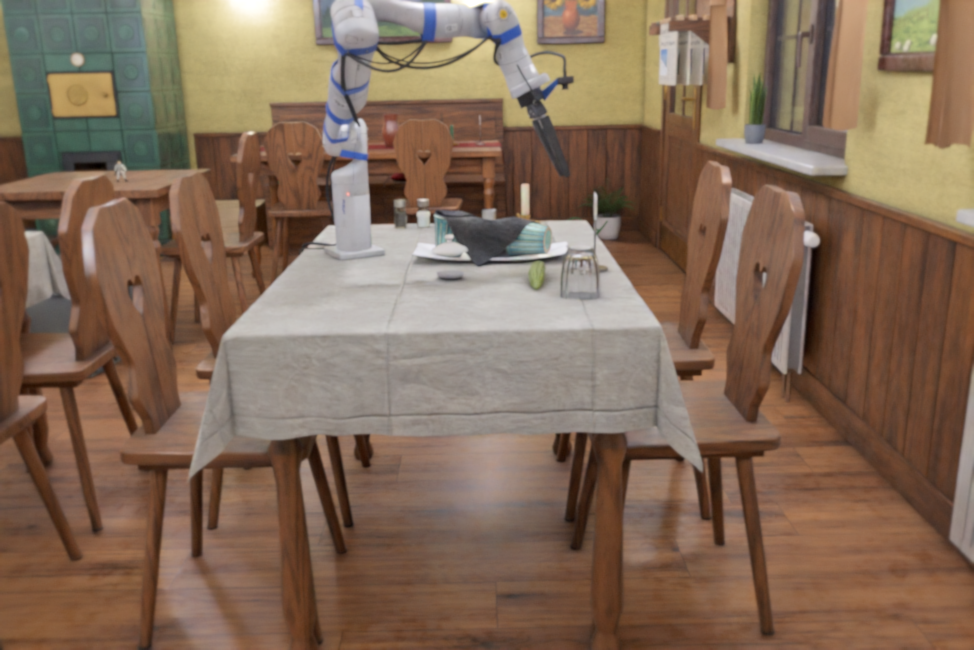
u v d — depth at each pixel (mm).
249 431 1689
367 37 1860
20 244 2053
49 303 3686
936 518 2399
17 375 2101
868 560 2271
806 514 2508
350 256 2294
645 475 2767
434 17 1911
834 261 3073
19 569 2307
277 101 6621
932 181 2431
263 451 1861
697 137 4987
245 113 6642
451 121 6598
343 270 2169
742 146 3787
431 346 1648
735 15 4237
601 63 6568
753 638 1971
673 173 5716
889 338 2668
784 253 1834
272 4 6434
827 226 3129
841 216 3005
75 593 2195
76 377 2401
